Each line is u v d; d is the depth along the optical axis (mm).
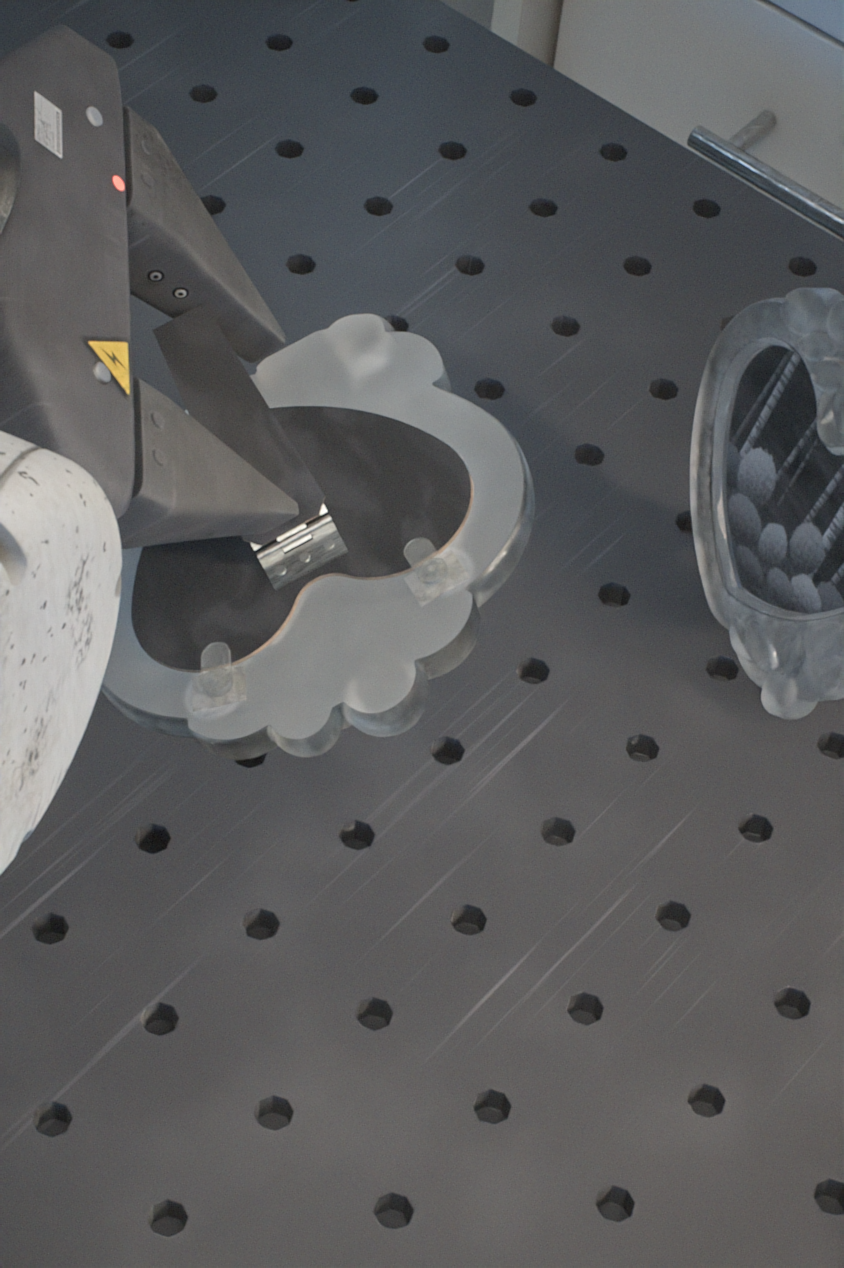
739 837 911
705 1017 865
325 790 911
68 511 487
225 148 1113
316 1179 819
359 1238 808
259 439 743
